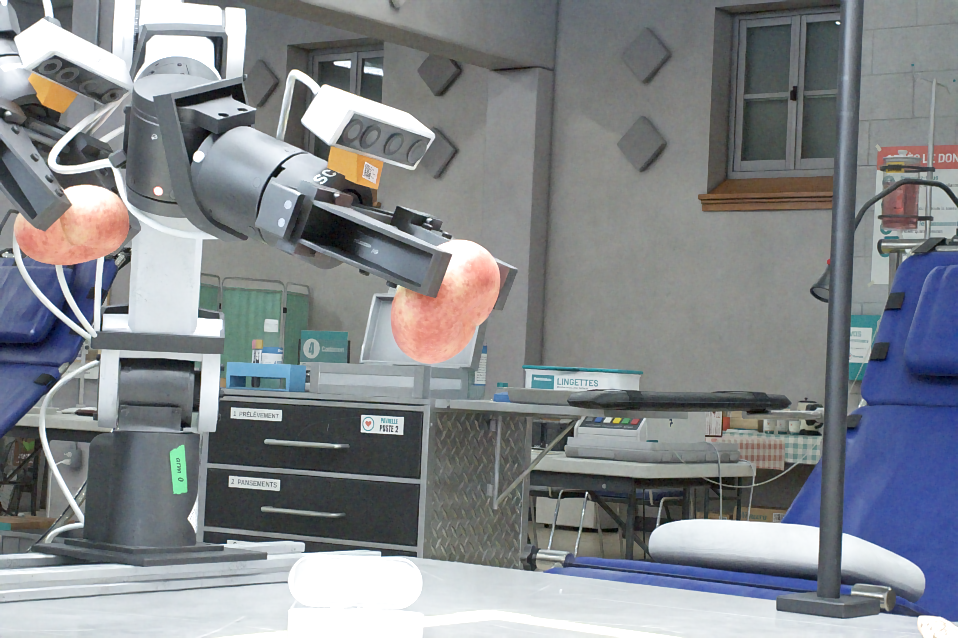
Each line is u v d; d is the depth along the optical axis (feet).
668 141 45.602
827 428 5.071
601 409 11.934
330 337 33.888
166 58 4.052
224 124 3.716
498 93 47.672
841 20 5.117
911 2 28.206
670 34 45.732
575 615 4.739
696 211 45.056
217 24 4.412
